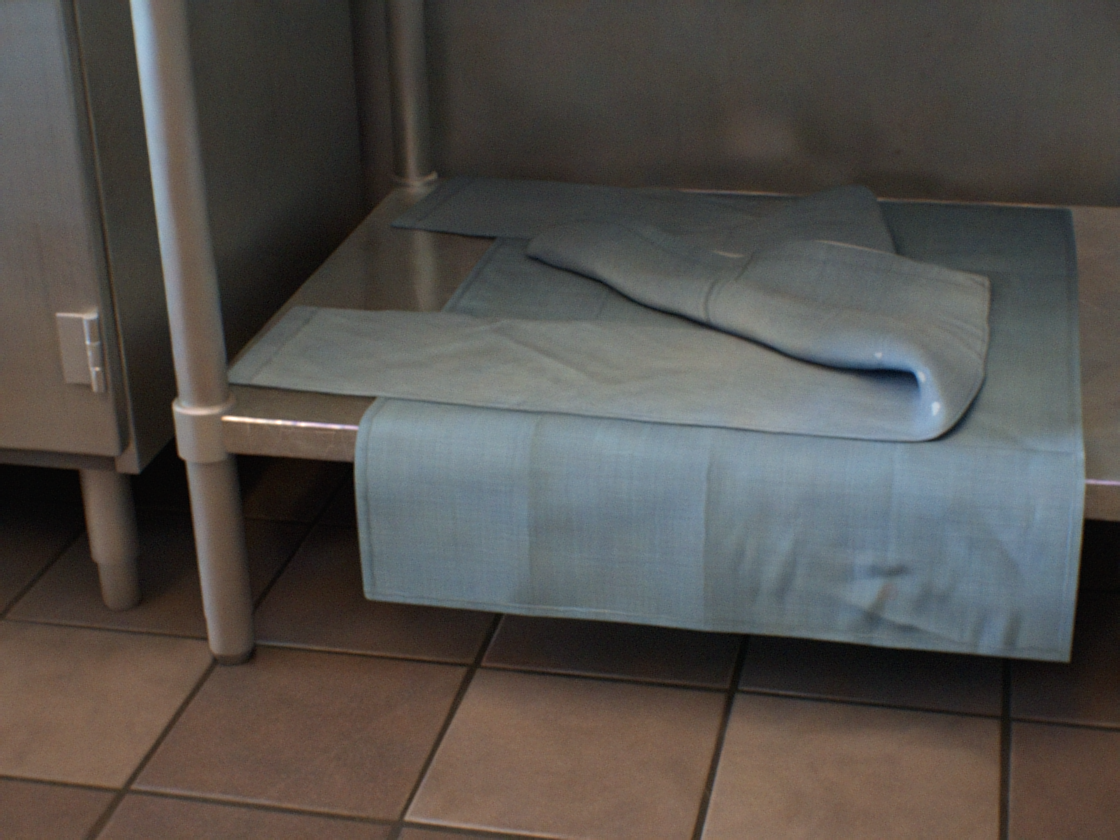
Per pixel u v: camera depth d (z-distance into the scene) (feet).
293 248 5.930
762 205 5.991
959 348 4.860
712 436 4.492
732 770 4.535
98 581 5.435
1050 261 5.510
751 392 4.709
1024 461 4.337
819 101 6.158
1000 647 4.408
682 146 6.320
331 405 4.739
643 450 4.474
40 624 5.225
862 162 6.212
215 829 4.380
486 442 4.547
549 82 6.327
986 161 6.123
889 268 5.328
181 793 4.516
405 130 6.222
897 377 4.767
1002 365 4.844
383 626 5.172
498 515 4.562
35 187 4.562
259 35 5.535
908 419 4.534
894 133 6.149
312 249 6.099
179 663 5.029
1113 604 5.183
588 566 4.563
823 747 4.611
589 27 6.220
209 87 5.206
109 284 4.717
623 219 5.597
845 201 5.752
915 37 6.007
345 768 4.583
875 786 4.466
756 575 4.471
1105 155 6.033
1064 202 6.123
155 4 4.265
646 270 5.380
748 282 5.314
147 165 4.854
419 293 5.418
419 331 5.127
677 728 4.702
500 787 4.499
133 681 4.954
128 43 4.699
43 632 5.186
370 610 5.250
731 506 4.425
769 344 4.891
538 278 5.492
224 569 4.873
